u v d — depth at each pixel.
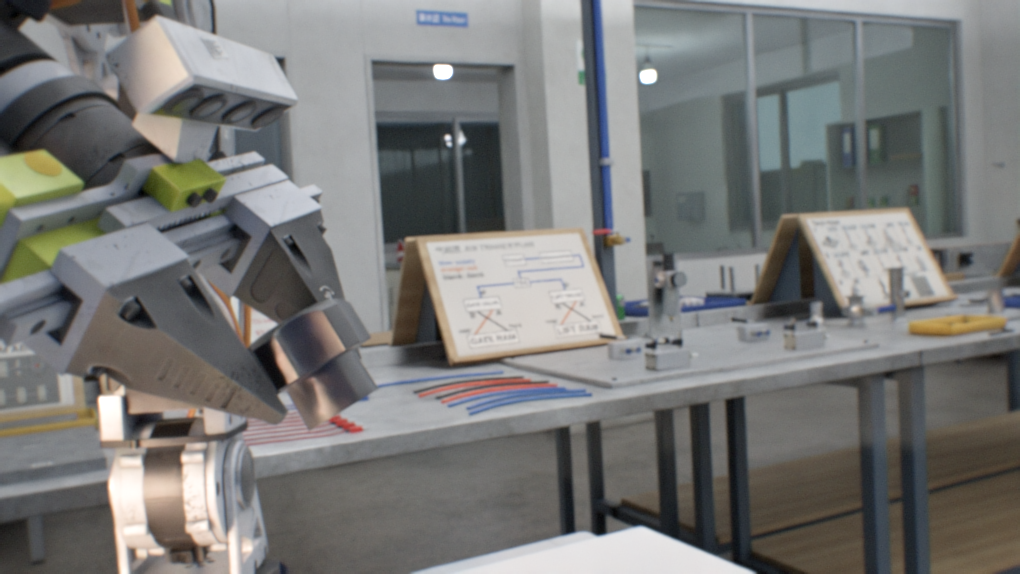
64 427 1.577
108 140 0.352
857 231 2.816
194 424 0.607
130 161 0.340
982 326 2.181
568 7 5.140
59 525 4.052
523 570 0.875
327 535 3.695
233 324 0.611
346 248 4.818
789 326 1.992
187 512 0.583
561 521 3.244
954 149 7.009
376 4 4.857
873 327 2.380
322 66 4.736
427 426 1.474
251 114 0.376
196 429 0.602
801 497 3.081
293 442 1.415
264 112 0.386
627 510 3.126
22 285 0.291
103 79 0.602
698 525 2.561
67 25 0.543
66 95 0.354
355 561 3.376
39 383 1.734
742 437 2.595
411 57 4.947
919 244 2.897
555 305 2.263
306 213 0.410
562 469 3.209
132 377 0.317
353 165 4.824
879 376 2.001
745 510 2.607
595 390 1.708
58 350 0.310
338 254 4.800
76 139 0.348
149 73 0.317
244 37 4.557
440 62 5.034
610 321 2.302
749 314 2.709
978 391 5.758
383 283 4.909
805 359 1.924
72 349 0.308
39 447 1.400
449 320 2.131
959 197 7.026
